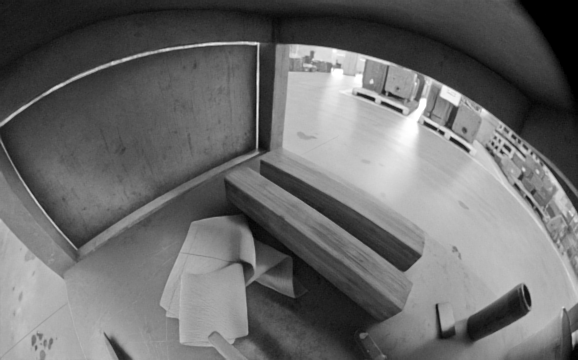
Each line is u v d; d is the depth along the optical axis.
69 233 0.421
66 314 0.437
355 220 0.446
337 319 0.341
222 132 0.654
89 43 0.183
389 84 2.325
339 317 0.343
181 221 0.517
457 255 0.588
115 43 0.222
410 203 0.819
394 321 0.320
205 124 0.586
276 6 0.283
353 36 0.310
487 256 0.554
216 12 0.303
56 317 0.418
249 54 0.512
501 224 0.707
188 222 0.515
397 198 0.842
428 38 0.181
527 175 0.963
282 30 0.424
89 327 0.301
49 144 0.273
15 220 0.223
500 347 0.162
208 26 0.323
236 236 0.445
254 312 0.358
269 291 0.389
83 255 0.437
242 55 0.500
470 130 1.470
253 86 0.613
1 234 0.640
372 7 0.164
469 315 0.277
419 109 3.216
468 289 0.329
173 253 0.448
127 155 0.459
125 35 0.224
